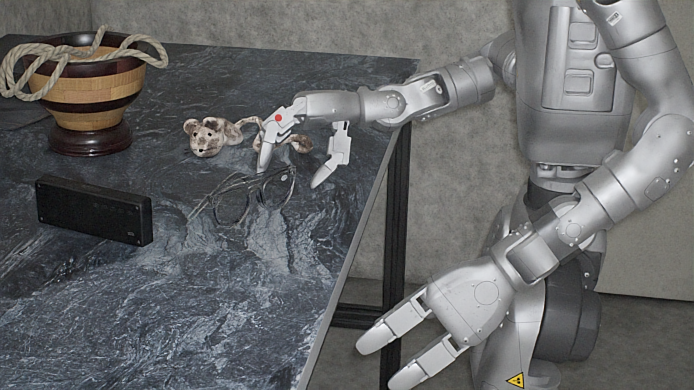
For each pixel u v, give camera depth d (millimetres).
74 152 1621
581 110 1287
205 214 1451
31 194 1497
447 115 2710
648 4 1153
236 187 1535
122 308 1219
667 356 2577
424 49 2660
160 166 1599
